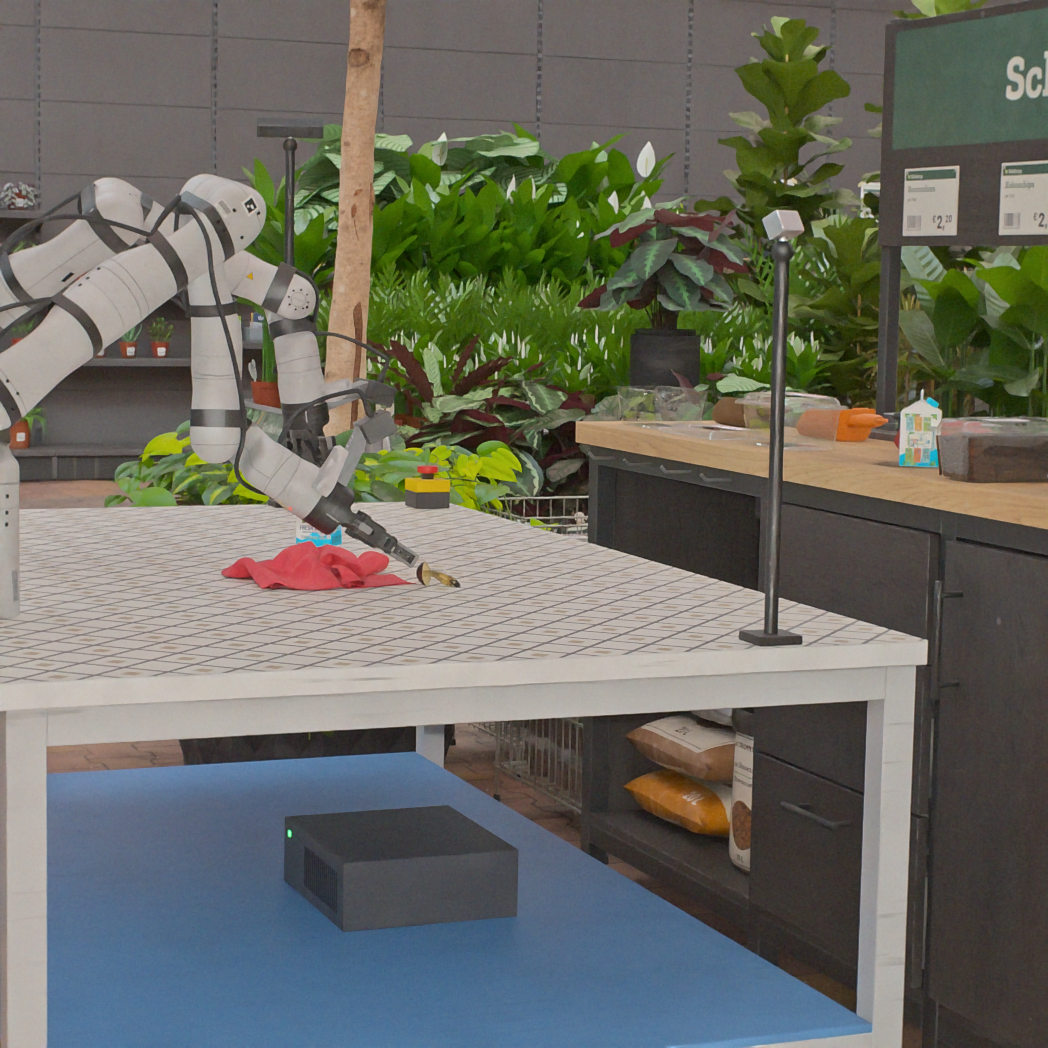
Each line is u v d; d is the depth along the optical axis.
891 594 3.505
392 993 3.113
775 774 3.851
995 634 3.255
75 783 4.329
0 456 3.017
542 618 3.110
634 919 3.493
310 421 3.797
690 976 3.215
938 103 4.526
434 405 7.827
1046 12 4.195
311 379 3.786
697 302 8.811
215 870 3.728
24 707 2.567
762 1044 2.969
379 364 9.031
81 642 2.840
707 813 4.302
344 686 2.701
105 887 3.613
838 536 3.646
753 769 3.960
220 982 3.146
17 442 12.844
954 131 4.477
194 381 3.259
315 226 10.022
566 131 14.236
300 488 3.304
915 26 4.596
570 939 3.382
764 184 11.150
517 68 14.074
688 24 14.468
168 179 13.342
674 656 2.854
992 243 4.369
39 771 2.591
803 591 3.752
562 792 4.952
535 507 7.903
